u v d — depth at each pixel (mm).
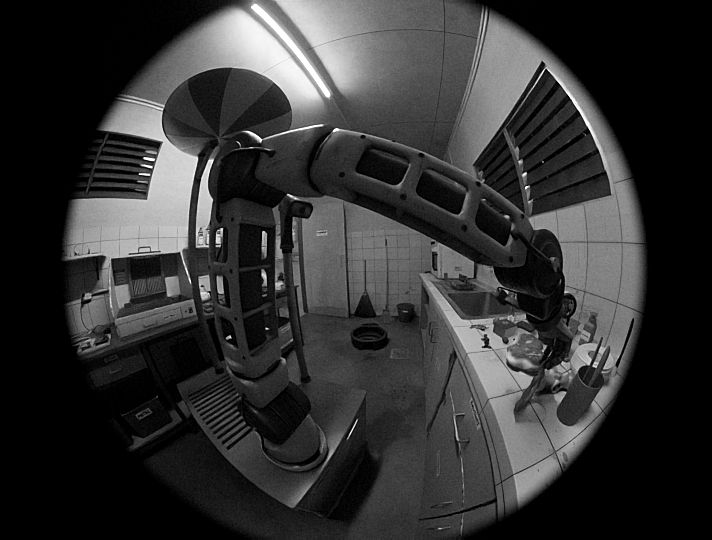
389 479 368
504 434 105
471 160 1233
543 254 93
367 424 816
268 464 186
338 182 146
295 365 1521
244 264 200
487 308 971
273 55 417
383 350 1806
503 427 121
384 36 340
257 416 186
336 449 281
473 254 176
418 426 735
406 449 567
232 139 151
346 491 281
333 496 202
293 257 3336
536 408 109
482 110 678
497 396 202
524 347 264
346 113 1313
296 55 481
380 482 355
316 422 381
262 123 407
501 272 159
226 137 395
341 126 1545
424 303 2050
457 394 398
